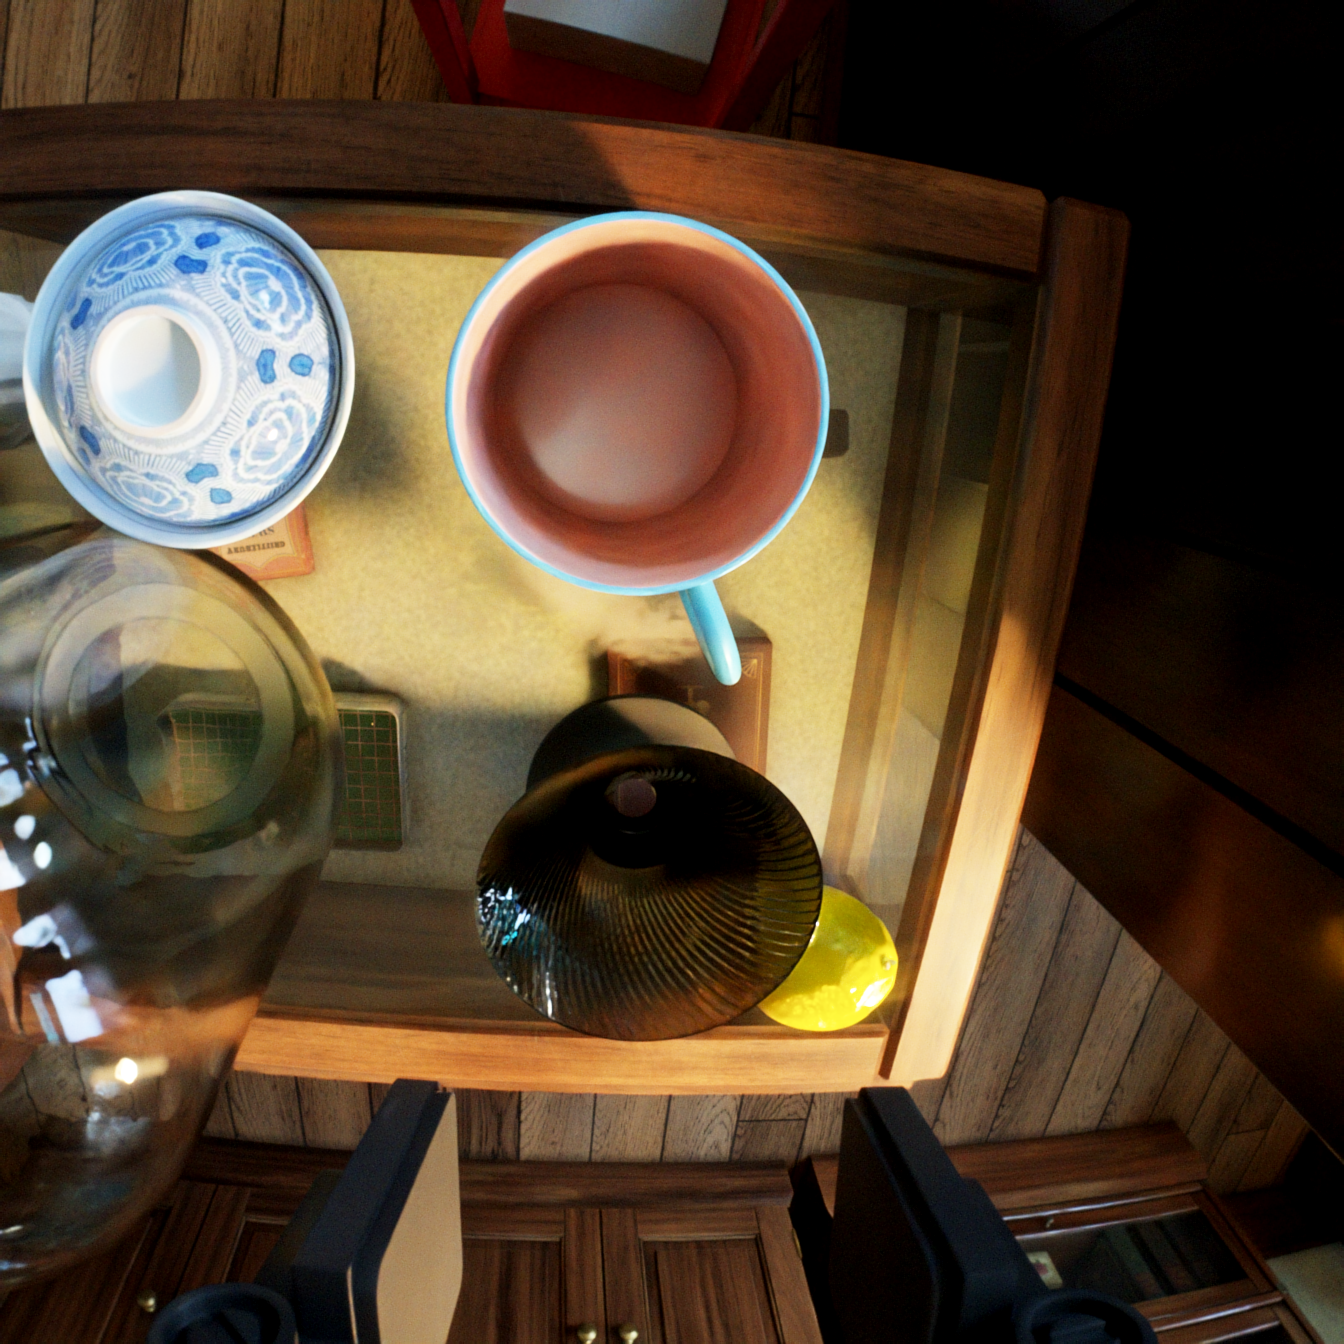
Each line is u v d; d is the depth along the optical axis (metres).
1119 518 0.459
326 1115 1.484
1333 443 0.292
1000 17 0.557
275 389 0.245
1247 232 0.333
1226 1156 1.786
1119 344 0.437
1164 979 1.569
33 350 0.242
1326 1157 1.736
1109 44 0.426
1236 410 0.347
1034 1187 1.540
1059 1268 1.561
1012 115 0.549
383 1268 0.069
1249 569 0.340
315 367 0.253
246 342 0.236
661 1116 1.545
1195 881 0.361
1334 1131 0.262
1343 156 0.274
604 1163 1.567
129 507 0.266
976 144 0.608
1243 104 0.326
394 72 0.995
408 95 1.006
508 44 0.817
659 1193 1.509
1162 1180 1.556
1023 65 0.528
